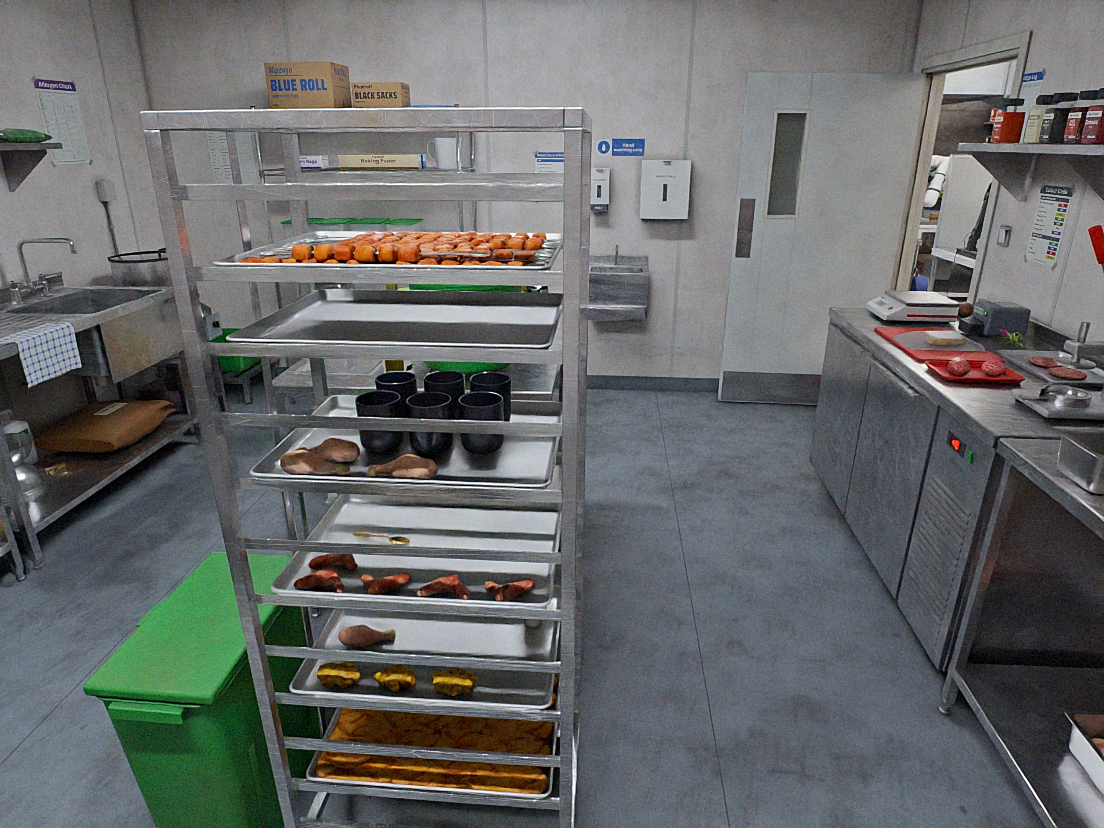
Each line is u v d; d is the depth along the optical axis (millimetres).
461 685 1380
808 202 4059
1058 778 1639
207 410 1111
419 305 1424
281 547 1226
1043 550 1905
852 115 3865
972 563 1939
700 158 4215
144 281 3754
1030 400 1939
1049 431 1811
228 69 4229
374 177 1379
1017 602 1972
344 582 1336
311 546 1220
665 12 3941
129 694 1337
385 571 1371
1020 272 2854
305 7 4070
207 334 4124
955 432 2024
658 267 4476
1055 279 2624
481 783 1448
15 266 3377
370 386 2131
